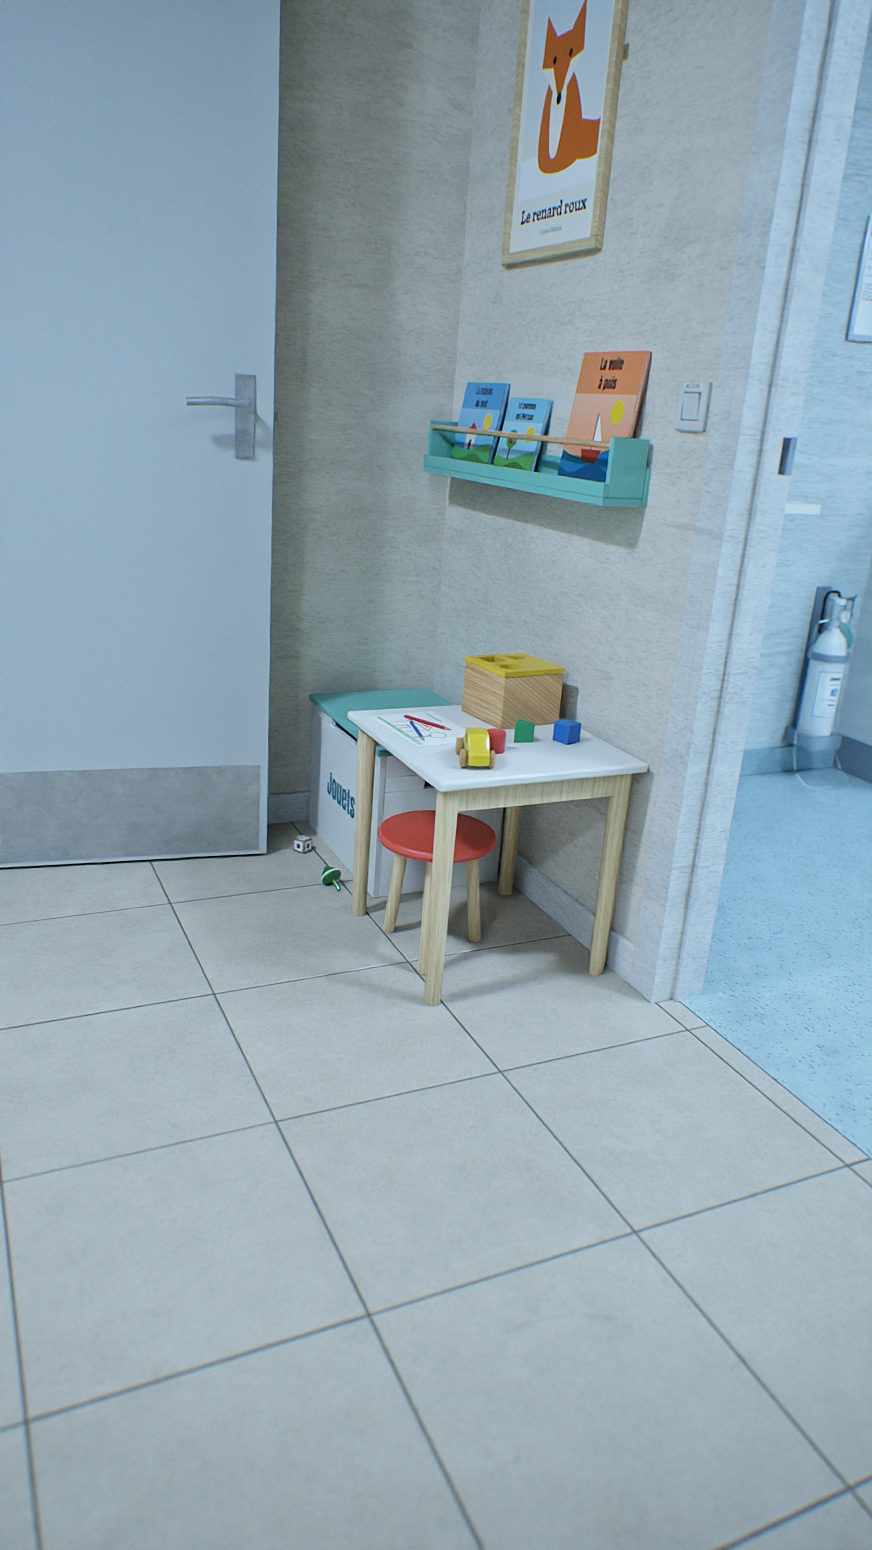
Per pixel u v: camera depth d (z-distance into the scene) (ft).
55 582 7.378
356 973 6.873
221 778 8.201
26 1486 3.536
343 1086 5.726
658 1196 5.074
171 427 7.257
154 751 7.982
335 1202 4.890
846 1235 4.909
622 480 6.319
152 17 6.449
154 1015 6.254
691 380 5.985
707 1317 4.407
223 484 7.479
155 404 7.179
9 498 7.116
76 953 6.875
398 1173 5.104
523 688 7.028
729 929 7.842
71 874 7.980
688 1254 4.730
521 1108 5.647
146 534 7.444
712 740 6.247
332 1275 4.480
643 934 6.776
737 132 5.503
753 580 5.931
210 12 6.525
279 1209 4.825
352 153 7.724
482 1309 4.362
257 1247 4.600
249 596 7.796
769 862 9.121
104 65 6.461
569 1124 5.547
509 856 8.027
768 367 5.555
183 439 7.304
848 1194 5.176
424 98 7.807
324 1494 3.579
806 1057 6.294
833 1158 5.429
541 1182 5.112
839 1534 3.568
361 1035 6.200
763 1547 3.508
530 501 7.688
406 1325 4.260
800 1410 4.011
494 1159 5.246
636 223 6.320
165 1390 3.911
